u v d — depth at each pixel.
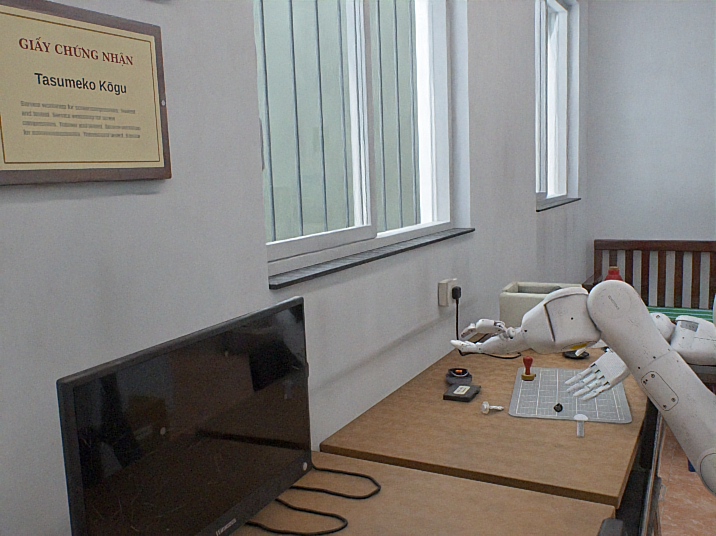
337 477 1.463
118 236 1.094
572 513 1.275
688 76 4.289
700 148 4.314
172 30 1.185
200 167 1.258
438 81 2.525
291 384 1.227
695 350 1.584
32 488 0.972
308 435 1.287
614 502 1.337
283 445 1.209
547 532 1.213
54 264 0.992
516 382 2.042
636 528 1.711
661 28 4.322
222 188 1.315
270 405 1.168
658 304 4.522
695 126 4.310
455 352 2.409
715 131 4.262
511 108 3.018
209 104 1.274
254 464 1.130
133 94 1.090
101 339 1.071
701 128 4.296
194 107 1.239
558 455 1.529
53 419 0.998
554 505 1.307
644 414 1.756
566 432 1.658
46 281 0.981
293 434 1.238
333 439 1.671
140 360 0.892
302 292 1.575
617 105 4.505
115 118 1.060
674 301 4.473
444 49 2.498
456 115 2.552
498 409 1.818
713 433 1.033
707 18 4.197
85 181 1.017
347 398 1.781
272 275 1.576
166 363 0.935
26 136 0.927
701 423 1.047
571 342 1.157
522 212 3.235
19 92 0.916
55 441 1.003
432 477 1.445
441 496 1.360
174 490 0.956
